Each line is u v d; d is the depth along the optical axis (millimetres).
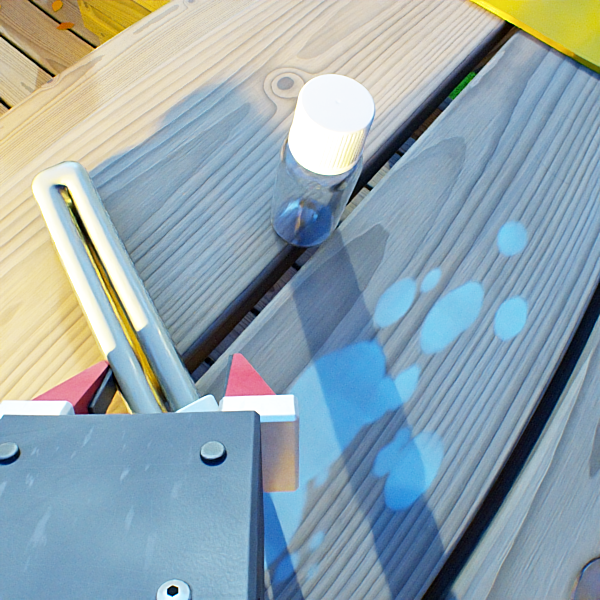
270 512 185
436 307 227
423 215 247
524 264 244
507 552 191
